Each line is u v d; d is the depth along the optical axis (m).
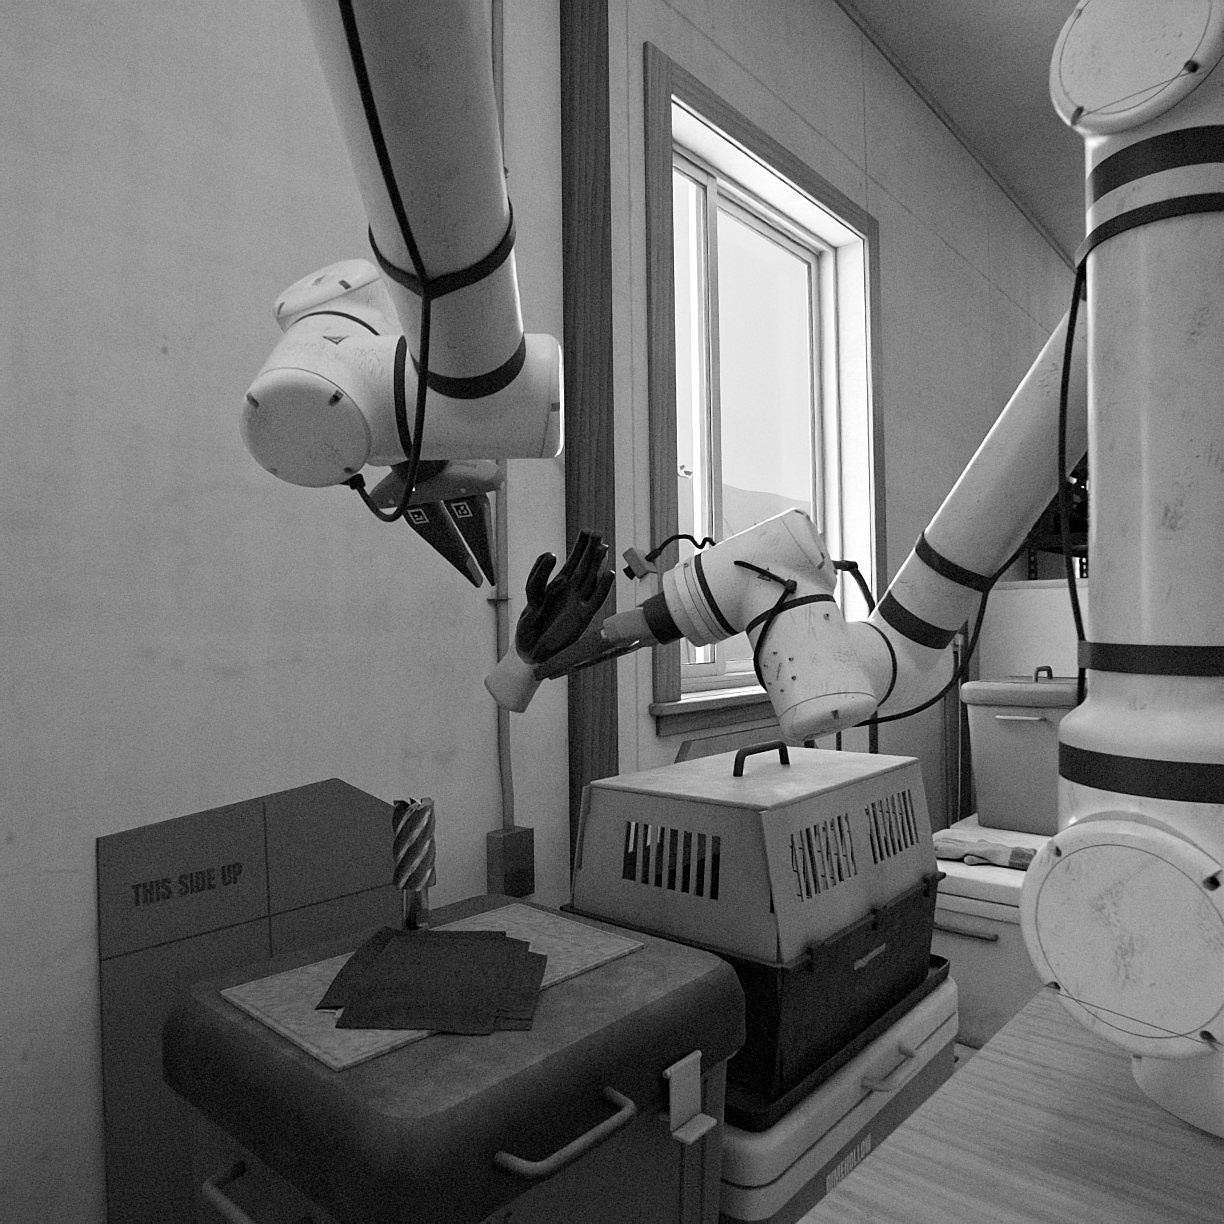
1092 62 0.610
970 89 3.273
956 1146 0.686
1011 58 3.089
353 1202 0.661
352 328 0.722
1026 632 3.110
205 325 1.225
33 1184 1.038
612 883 1.308
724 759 1.559
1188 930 0.554
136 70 1.160
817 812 1.248
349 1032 0.803
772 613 0.887
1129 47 0.590
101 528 1.118
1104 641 0.628
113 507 1.130
